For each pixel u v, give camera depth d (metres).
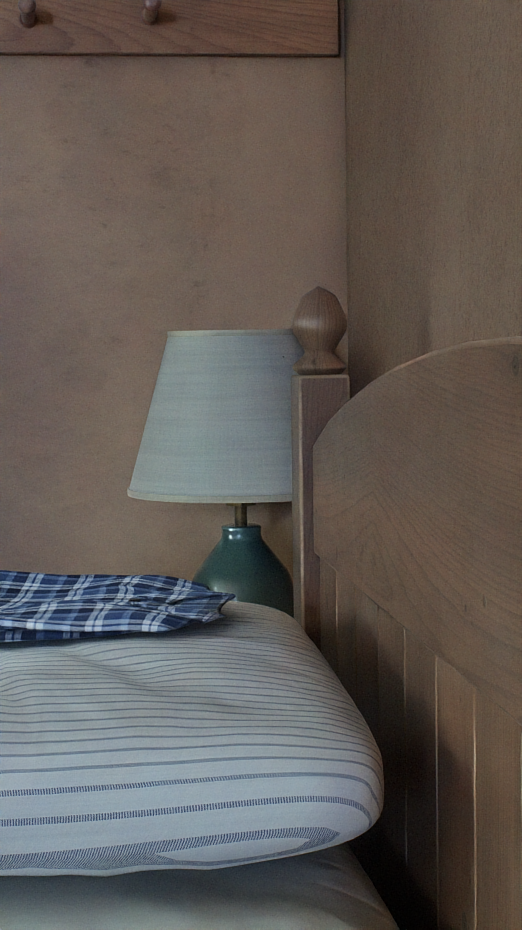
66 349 2.094
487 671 0.915
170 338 1.923
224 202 2.104
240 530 1.944
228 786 0.943
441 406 1.016
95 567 2.118
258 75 2.098
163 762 0.948
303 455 1.591
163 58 2.082
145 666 1.096
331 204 2.120
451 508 0.995
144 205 2.093
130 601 1.263
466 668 0.965
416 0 1.663
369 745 0.990
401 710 1.198
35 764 0.945
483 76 1.399
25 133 2.069
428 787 1.109
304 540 1.597
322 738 0.976
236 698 1.030
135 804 0.941
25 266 2.081
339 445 1.421
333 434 1.453
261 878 1.047
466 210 1.470
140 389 2.108
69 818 0.940
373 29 1.904
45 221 2.080
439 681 1.067
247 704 1.022
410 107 1.705
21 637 1.161
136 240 2.094
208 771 0.945
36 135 2.071
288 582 1.949
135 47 2.059
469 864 0.995
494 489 0.890
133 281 2.098
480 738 0.959
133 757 0.949
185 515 2.127
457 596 0.984
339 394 1.590
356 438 1.332
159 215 2.096
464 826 1.005
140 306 2.101
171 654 1.113
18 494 2.100
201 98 2.091
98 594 1.300
